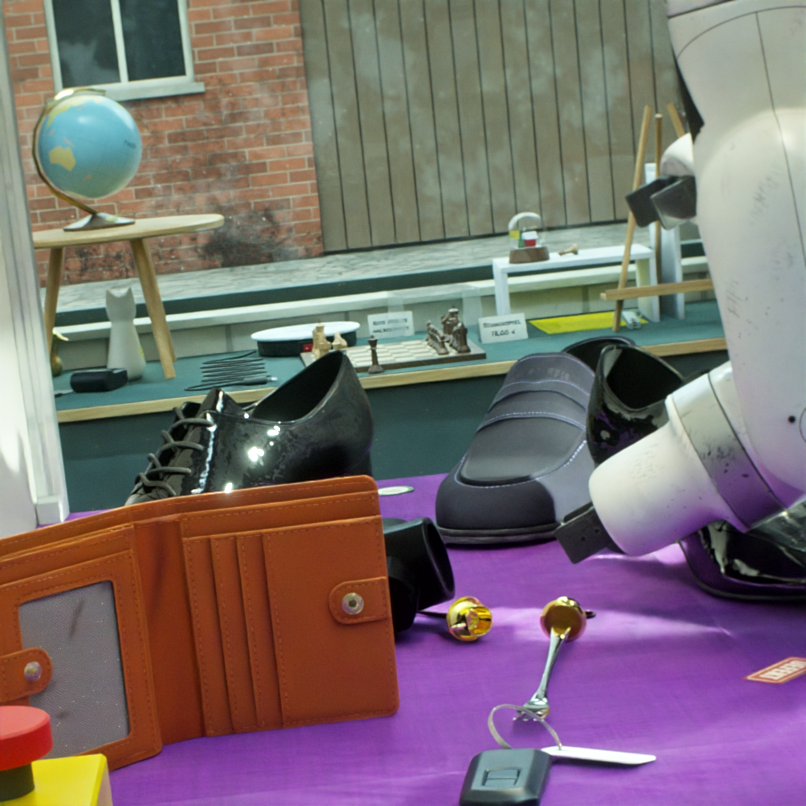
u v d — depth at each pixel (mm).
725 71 986
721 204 965
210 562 953
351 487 954
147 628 952
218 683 965
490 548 1302
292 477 1321
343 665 965
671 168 1157
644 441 1062
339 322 4483
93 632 921
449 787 865
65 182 4132
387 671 968
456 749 914
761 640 1033
